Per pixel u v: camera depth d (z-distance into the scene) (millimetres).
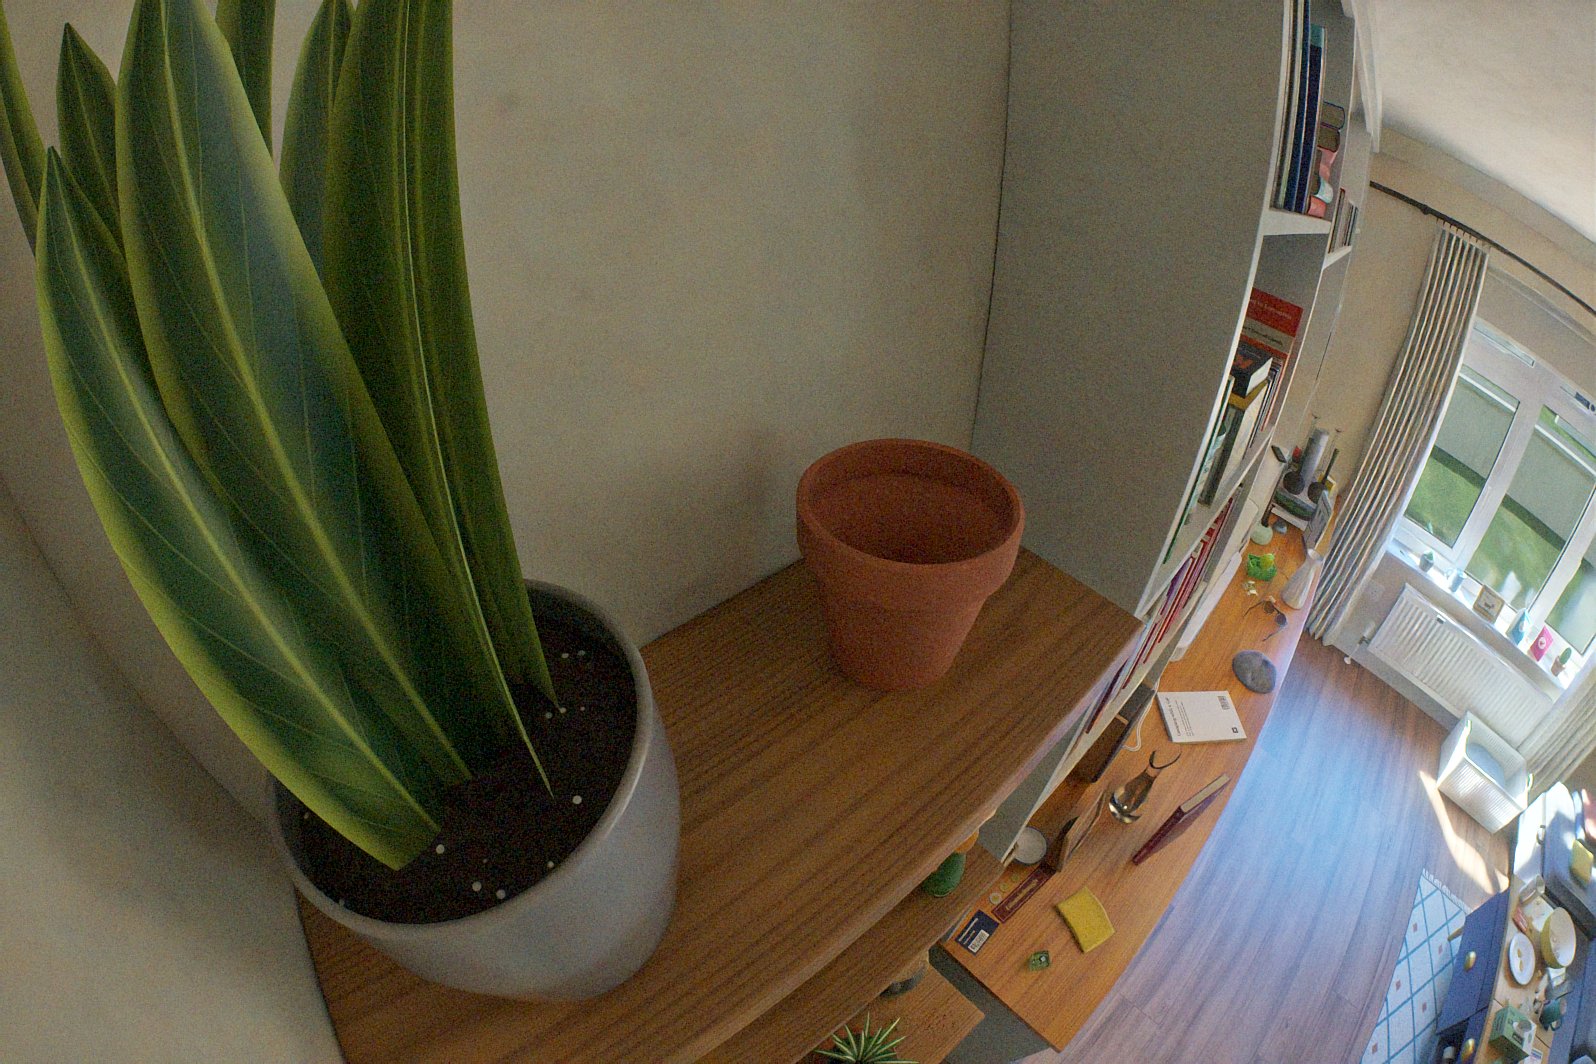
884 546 388
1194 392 349
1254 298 734
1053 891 1083
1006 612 403
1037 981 942
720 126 250
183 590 80
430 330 139
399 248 94
